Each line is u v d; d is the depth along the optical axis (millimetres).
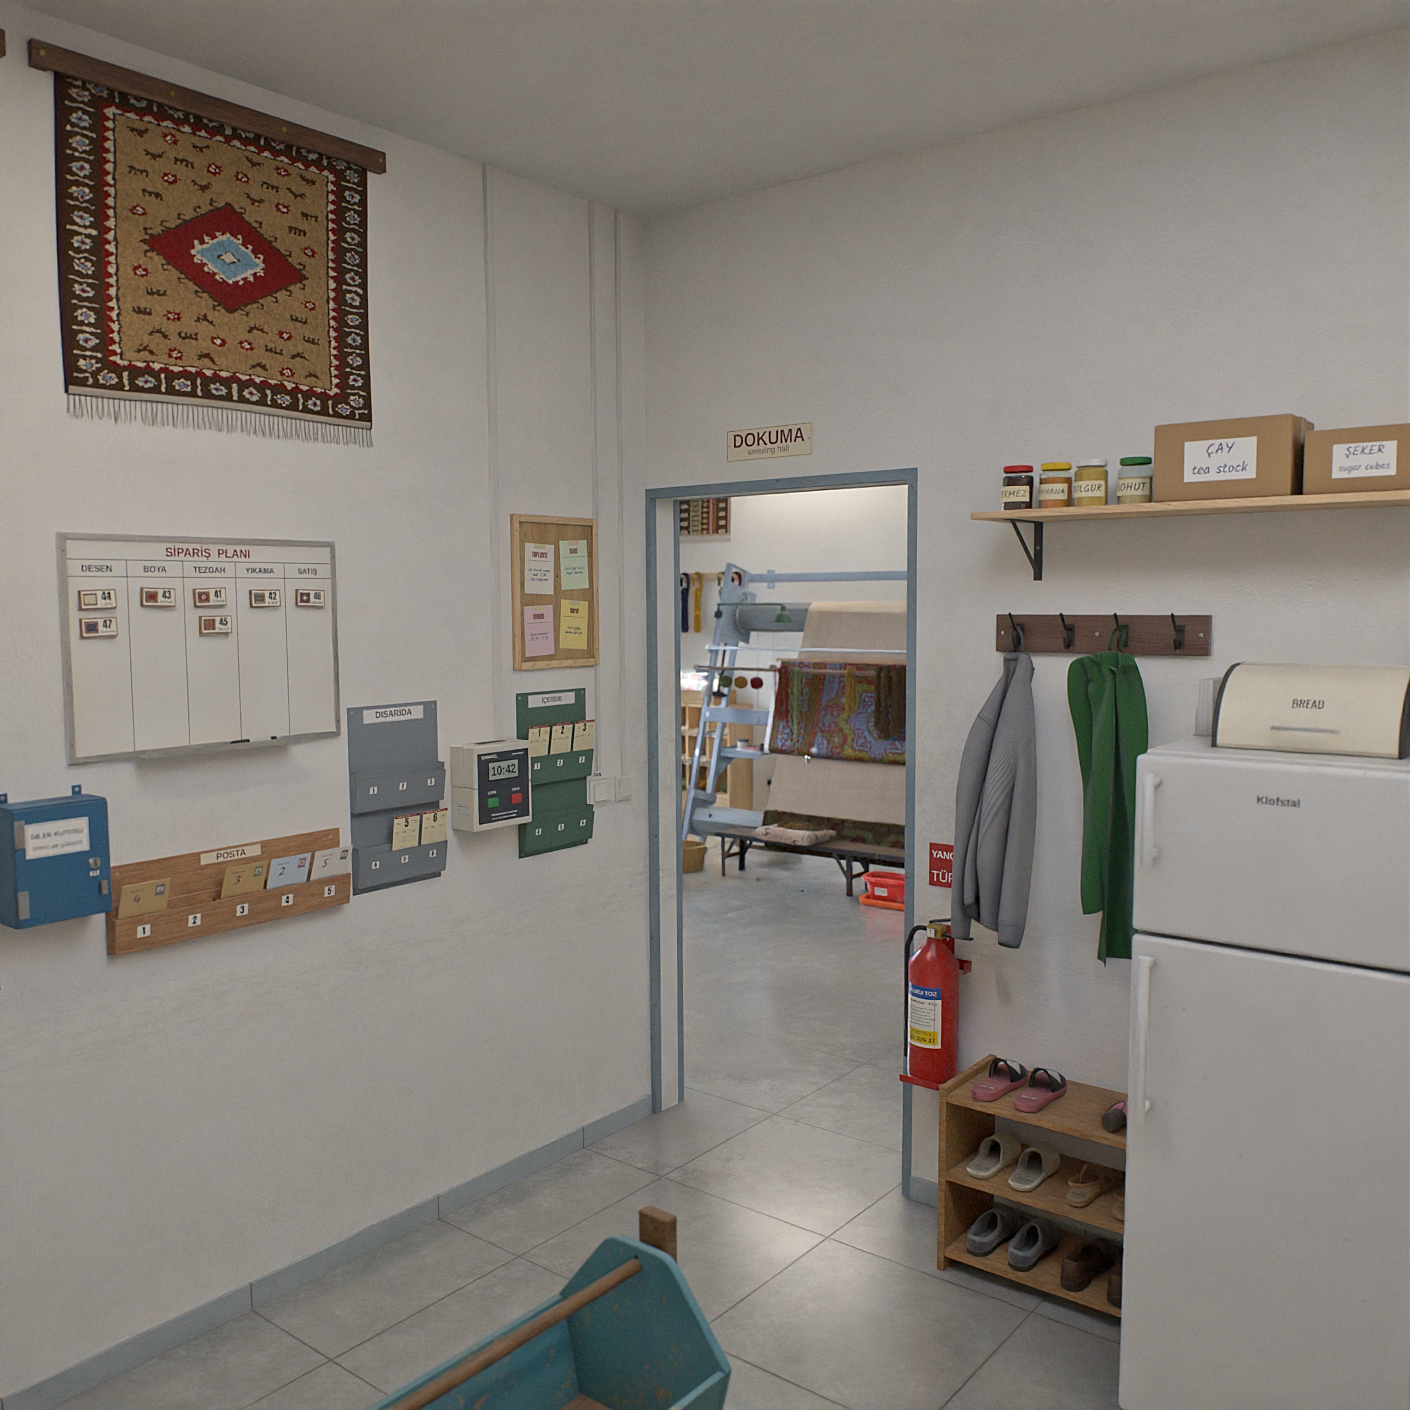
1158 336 3074
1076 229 3183
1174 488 2868
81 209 2663
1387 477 2597
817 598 9019
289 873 3093
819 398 3700
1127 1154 2601
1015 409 3321
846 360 3633
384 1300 3162
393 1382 2825
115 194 2718
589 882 4026
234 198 2938
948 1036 3449
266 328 3021
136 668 2812
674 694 4283
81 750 2724
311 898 3162
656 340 4072
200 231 2876
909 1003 3493
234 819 3032
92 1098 2787
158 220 2797
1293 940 2366
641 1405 2238
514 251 3647
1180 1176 2532
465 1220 3574
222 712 2983
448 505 3502
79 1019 2757
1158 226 3055
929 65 2897
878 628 8104
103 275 2707
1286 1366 2425
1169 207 3035
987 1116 3444
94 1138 2795
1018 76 2960
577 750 3904
